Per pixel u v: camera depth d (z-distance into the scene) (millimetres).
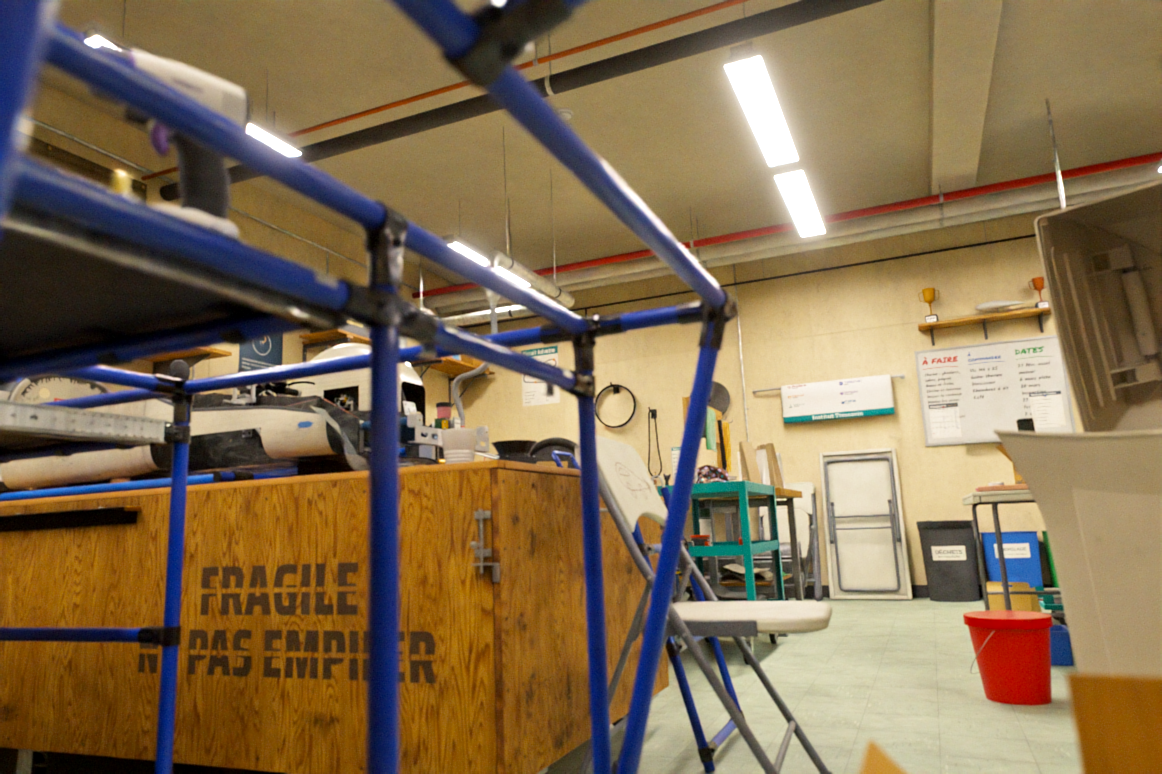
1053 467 1300
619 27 4280
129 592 2158
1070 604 1293
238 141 619
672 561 1101
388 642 720
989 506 6285
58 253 644
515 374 8202
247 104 842
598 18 4198
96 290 738
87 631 1600
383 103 4929
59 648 2235
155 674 2077
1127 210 1758
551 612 1921
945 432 6474
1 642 2335
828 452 6791
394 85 4738
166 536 2134
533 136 615
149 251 570
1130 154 6124
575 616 2044
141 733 2066
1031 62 4806
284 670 1912
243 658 1967
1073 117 5503
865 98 5117
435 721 1728
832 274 7038
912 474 6541
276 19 4107
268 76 4601
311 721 1859
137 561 2164
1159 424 1737
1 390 4195
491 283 980
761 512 6777
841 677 3309
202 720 1991
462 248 6224
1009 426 6298
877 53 4631
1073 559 1292
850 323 6914
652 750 2347
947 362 6545
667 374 7524
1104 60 4828
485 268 960
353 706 1818
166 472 2540
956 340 6555
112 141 4955
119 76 530
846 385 6759
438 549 1788
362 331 6345
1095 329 1803
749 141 5618
